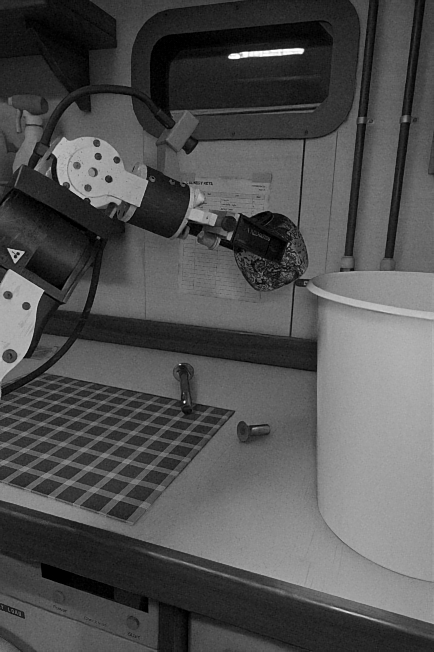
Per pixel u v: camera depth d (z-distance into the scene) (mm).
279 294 989
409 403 388
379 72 833
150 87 971
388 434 407
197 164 983
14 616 617
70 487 553
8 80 1086
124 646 560
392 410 398
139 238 1068
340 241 923
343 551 468
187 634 533
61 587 567
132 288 1105
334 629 377
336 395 449
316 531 496
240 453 649
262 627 401
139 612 532
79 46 972
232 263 1007
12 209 338
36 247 349
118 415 749
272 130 910
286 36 922
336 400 450
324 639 382
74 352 1068
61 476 576
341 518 474
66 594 567
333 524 490
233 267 1008
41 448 641
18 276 330
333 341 441
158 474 586
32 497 538
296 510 530
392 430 403
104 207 1080
